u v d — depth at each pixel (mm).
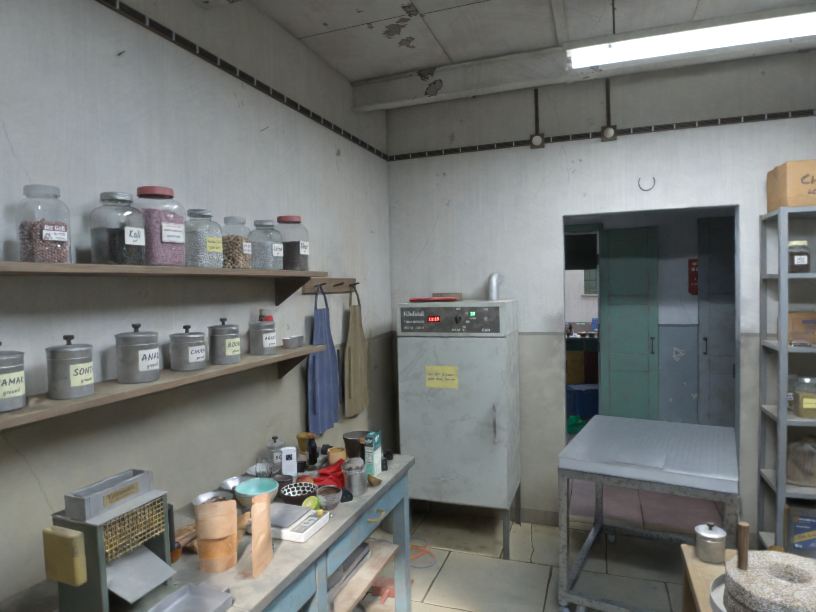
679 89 3100
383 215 3697
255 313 2314
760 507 3035
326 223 2926
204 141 2019
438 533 3432
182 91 1911
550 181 3389
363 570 2148
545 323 3441
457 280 3637
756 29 2021
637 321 4389
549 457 3470
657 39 2172
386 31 2596
